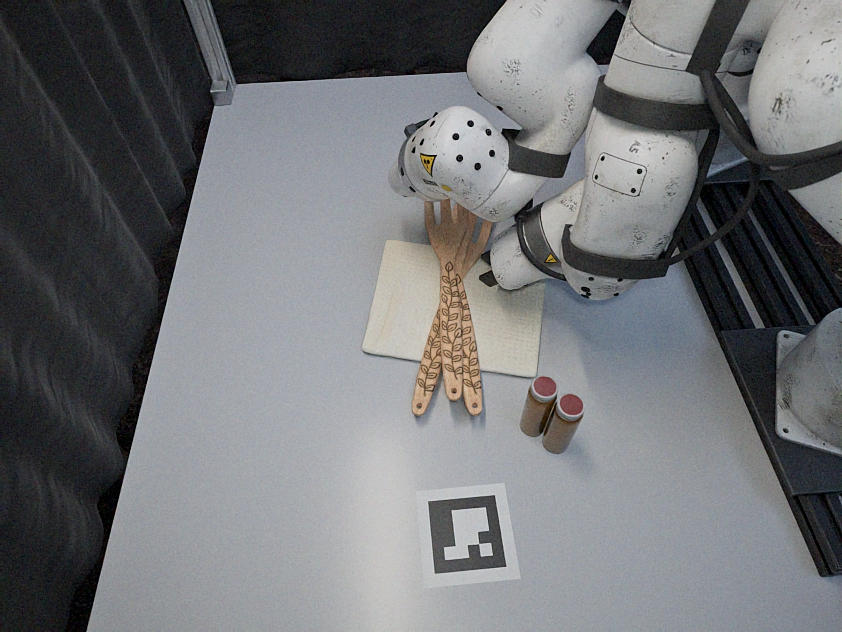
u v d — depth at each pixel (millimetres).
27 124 469
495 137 519
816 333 522
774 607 492
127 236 636
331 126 887
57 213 509
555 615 491
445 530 533
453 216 739
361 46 945
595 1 454
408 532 533
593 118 451
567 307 680
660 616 489
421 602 499
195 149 2289
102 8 620
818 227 1988
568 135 508
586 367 632
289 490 558
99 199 581
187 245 747
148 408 612
